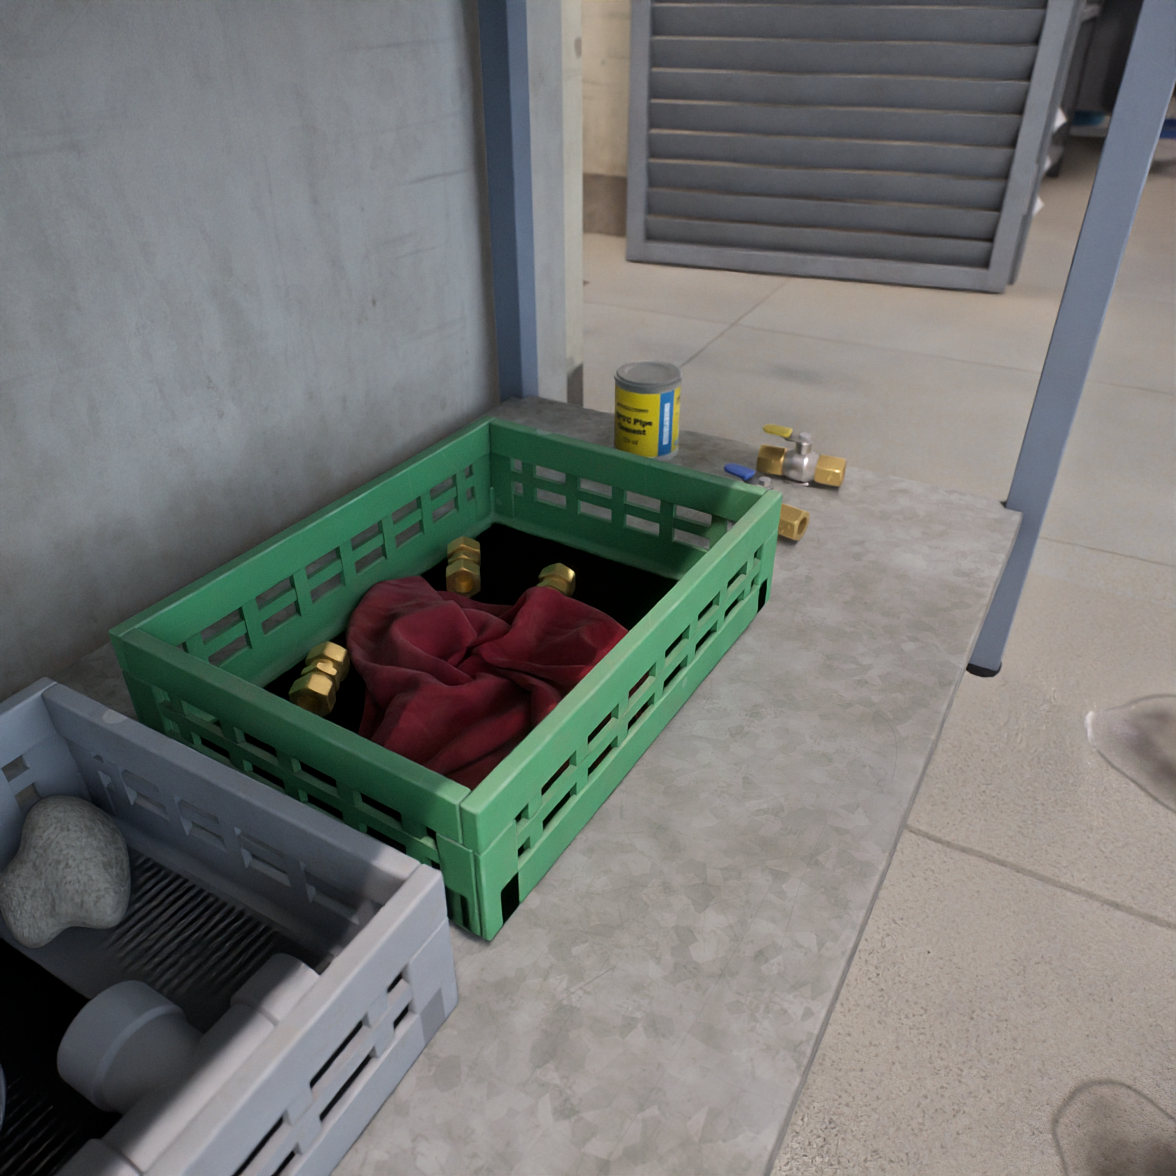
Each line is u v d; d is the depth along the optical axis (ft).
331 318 3.017
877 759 2.088
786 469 3.138
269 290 2.771
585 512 2.734
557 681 2.197
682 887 1.803
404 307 3.305
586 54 7.957
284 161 2.691
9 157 2.055
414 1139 1.421
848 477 3.212
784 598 2.610
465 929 1.727
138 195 2.337
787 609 2.566
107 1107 1.368
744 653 2.405
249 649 2.211
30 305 2.182
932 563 2.757
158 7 2.251
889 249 7.227
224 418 2.756
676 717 2.205
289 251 2.795
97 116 2.196
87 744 1.727
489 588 2.585
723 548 2.136
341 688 2.235
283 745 1.715
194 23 2.341
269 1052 1.158
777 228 7.360
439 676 2.198
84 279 2.276
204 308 2.593
